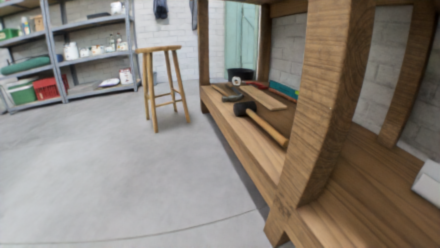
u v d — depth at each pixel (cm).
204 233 42.2
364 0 13.0
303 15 82.0
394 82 44.4
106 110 130.2
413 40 30.2
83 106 141.8
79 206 43.1
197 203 52.5
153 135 93.3
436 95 30.6
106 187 53.9
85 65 175.2
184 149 81.8
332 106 18.2
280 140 47.0
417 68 31.1
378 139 47.5
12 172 47.5
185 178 63.4
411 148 40.1
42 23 109.9
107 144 81.6
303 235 25.1
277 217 34.2
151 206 49.4
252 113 61.6
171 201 52.4
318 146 21.3
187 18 201.1
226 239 40.7
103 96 173.6
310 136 22.7
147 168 67.1
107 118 114.3
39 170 53.8
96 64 181.4
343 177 34.0
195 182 61.7
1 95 117.7
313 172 23.3
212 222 46.1
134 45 191.9
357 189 30.0
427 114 34.1
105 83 170.3
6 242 22.4
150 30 191.2
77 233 34.0
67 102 153.4
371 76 53.4
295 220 27.5
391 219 21.2
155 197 53.2
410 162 35.3
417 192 24.3
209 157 76.6
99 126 101.4
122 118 114.6
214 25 217.9
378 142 47.3
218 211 49.8
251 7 201.9
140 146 82.2
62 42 148.4
